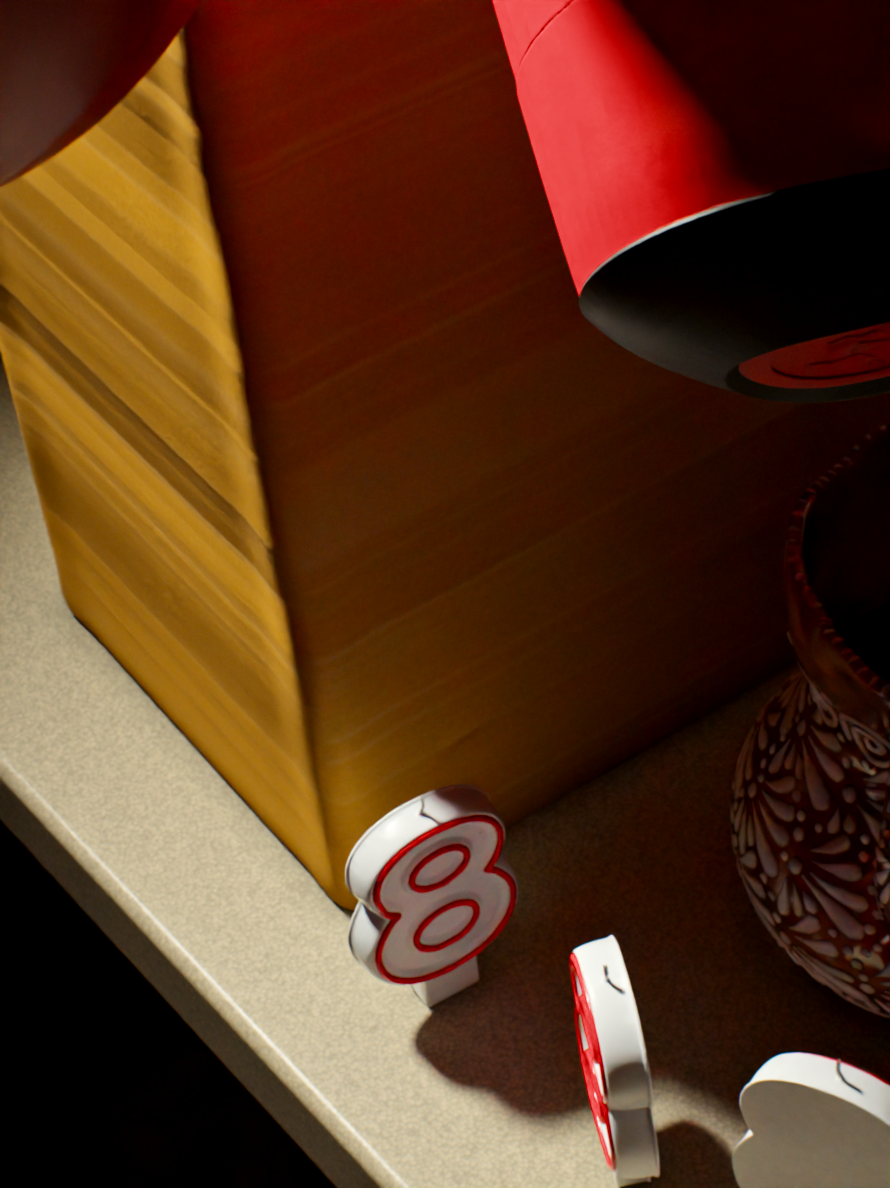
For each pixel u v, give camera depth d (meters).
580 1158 0.699
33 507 0.929
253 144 0.590
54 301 0.742
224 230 0.605
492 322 0.668
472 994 0.744
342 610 0.692
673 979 0.741
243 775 0.797
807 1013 0.728
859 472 0.688
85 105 0.297
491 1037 0.732
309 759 0.730
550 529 0.726
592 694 0.779
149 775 0.822
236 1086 1.446
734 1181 0.688
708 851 0.776
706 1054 0.720
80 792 0.820
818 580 0.685
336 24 0.587
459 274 0.652
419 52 0.606
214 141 0.588
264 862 0.790
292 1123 0.745
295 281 0.620
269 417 0.641
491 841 0.710
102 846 0.801
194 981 0.761
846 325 0.446
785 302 0.445
